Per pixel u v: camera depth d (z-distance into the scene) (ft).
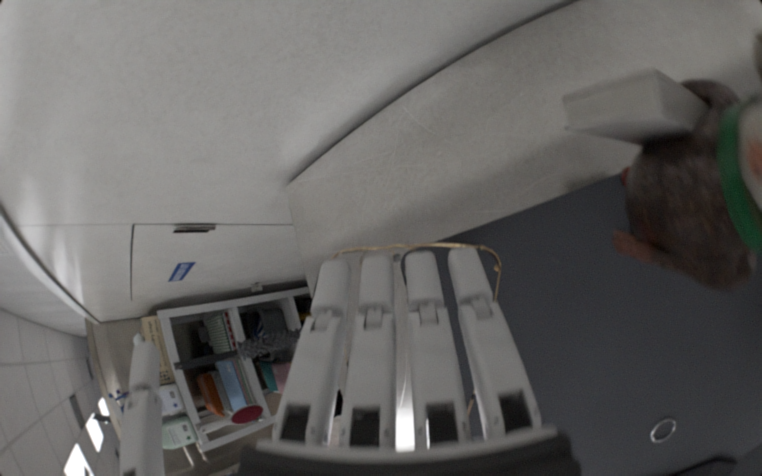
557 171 0.452
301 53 0.456
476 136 0.549
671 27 0.213
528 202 0.491
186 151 0.593
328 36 0.434
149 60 0.299
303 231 0.900
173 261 1.354
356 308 0.766
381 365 0.255
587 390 0.395
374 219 0.720
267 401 4.186
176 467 2.356
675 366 0.274
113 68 0.259
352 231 0.767
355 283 0.765
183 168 0.653
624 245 0.211
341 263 0.407
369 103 0.690
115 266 1.057
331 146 0.848
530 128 0.477
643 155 0.186
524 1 0.396
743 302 0.167
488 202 0.542
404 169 0.662
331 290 0.364
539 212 0.472
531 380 0.472
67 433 3.498
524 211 0.490
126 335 2.736
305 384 0.242
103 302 1.606
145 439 0.164
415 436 0.188
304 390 0.236
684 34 0.193
